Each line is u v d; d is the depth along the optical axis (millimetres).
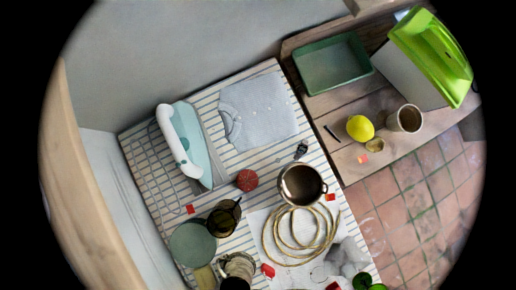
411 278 1464
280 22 504
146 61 411
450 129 1512
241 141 616
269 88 612
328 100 649
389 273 1468
